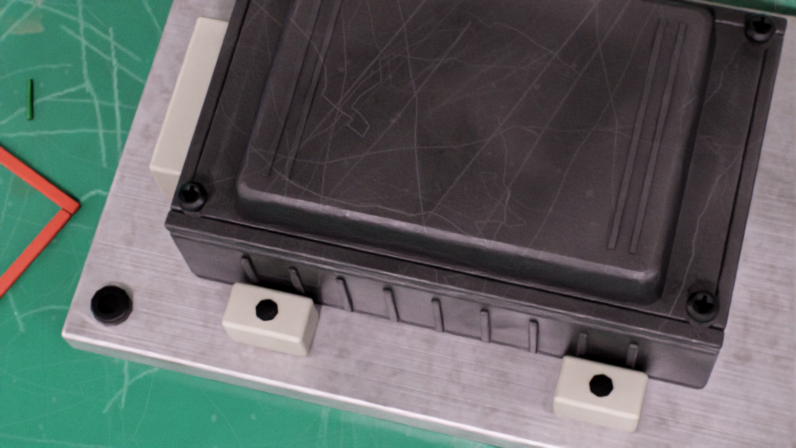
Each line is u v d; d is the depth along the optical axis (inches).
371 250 15.87
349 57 16.05
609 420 16.43
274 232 16.02
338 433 17.43
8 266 18.37
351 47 16.08
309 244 15.93
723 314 15.39
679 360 15.96
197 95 17.47
